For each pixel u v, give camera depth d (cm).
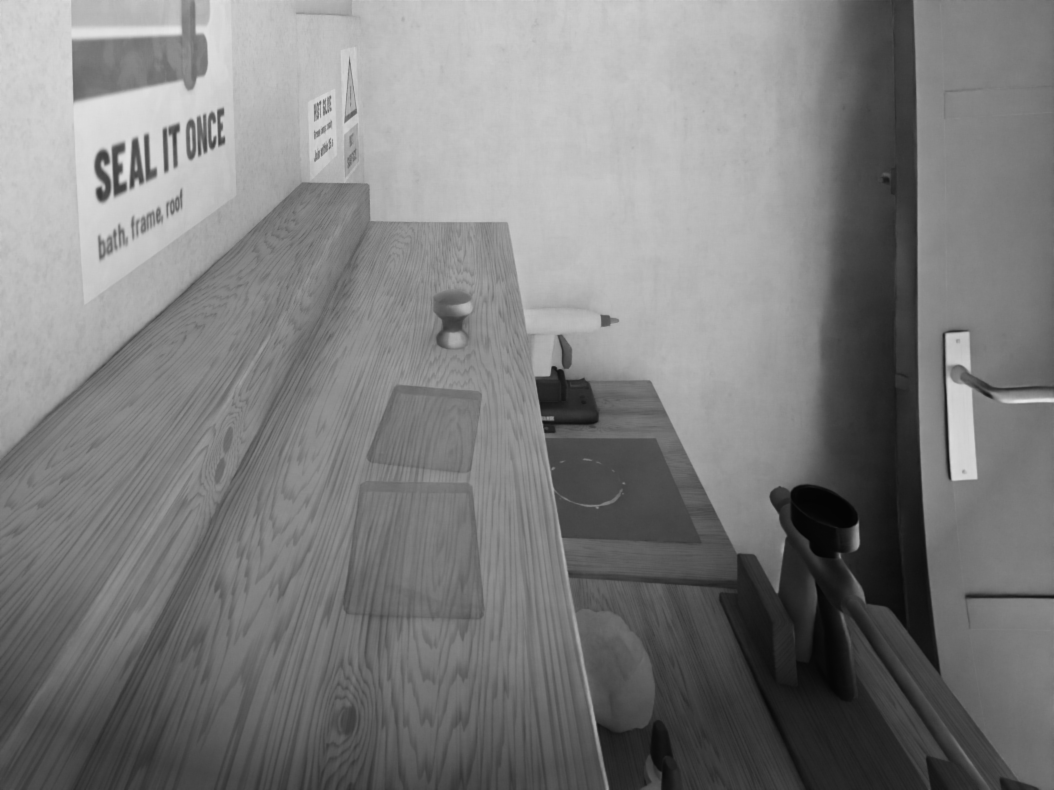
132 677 20.5
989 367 84.8
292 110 76.0
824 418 112.4
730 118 117.3
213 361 34.9
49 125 31.4
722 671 60.0
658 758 48.2
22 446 26.6
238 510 28.6
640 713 54.8
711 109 117.9
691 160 118.2
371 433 34.9
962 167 85.6
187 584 24.3
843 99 114.1
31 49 30.3
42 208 30.4
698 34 118.8
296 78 78.3
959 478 83.2
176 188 45.2
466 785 17.4
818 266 113.7
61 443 26.9
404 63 127.0
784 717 55.4
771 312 114.7
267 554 25.9
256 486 30.4
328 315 51.0
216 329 39.0
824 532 53.0
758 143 116.3
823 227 113.8
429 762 18.0
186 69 47.8
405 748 18.3
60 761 17.0
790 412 113.4
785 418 113.5
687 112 118.6
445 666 20.7
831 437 112.0
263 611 23.0
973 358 84.7
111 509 22.9
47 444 26.8
